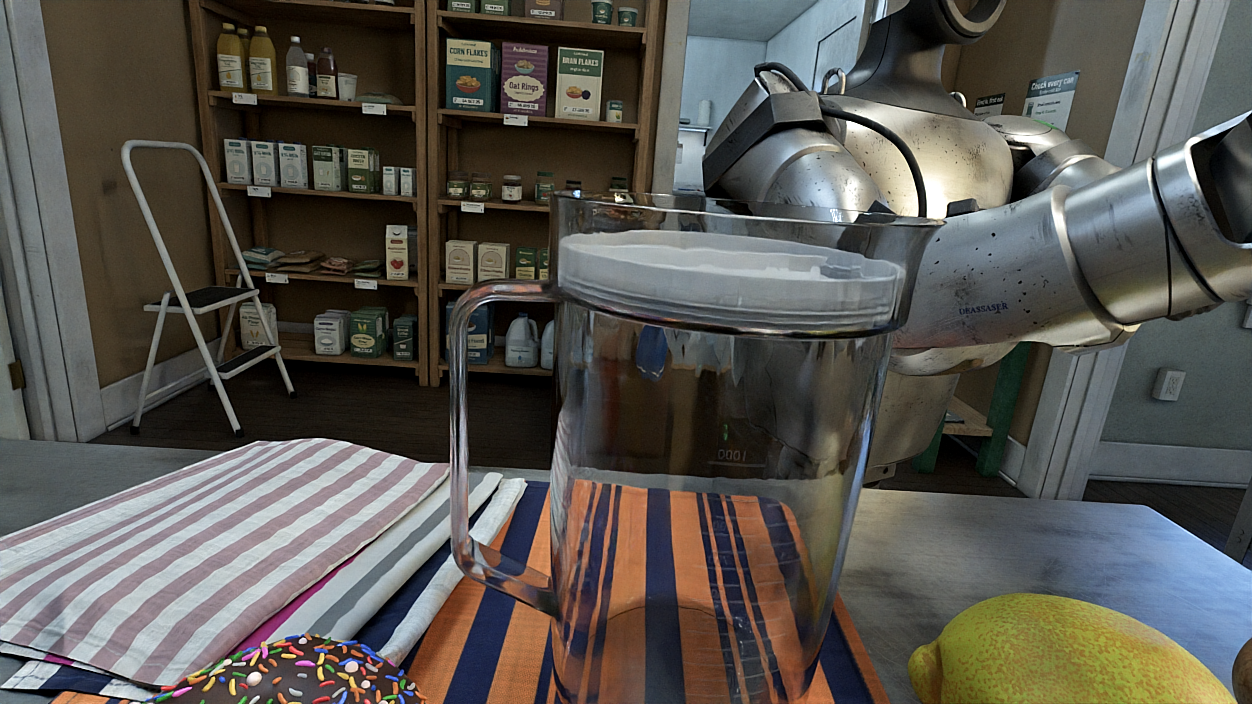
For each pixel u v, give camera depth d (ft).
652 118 10.286
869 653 0.948
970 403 9.214
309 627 0.824
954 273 0.892
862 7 10.412
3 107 6.333
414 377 10.339
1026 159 1.765
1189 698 0.619
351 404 9.048
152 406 8.378
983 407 8.901
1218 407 8.274
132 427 7.626
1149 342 8.016
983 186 1.586
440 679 0.823
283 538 0.998
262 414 8.488
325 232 10.676
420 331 9.736
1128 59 6.781
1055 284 0.788
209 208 9.187
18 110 6.343
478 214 10.643
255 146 9.094
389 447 7.817
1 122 6.370
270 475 1.188
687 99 23.578
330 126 10.227
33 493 1.195
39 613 0.857
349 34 9.871
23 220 6.629
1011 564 1.207
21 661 0.819
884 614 1.037
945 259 0.909
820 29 12.770
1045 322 0.808
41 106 6.497
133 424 7.632
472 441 8.159
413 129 10.263
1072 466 7.512
